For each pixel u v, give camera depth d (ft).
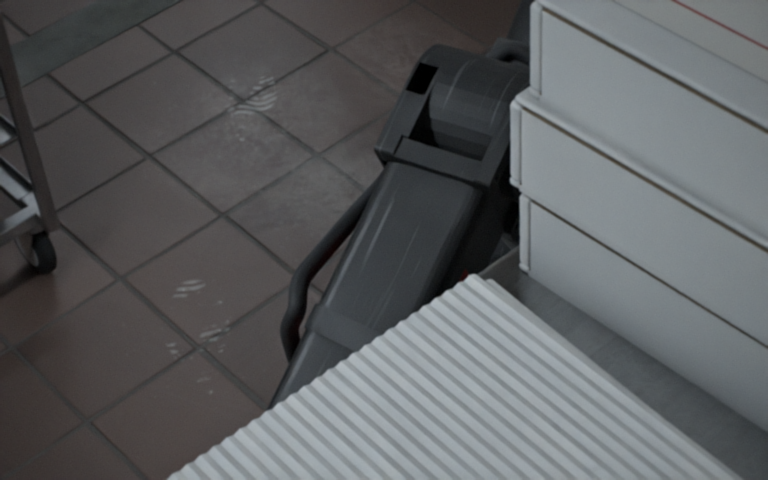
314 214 8.835
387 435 1.663
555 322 1.878
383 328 2.313
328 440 1.664
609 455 1.623
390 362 1.732
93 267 8.656
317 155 9.183
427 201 2.377
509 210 2.503
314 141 9.260
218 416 7.877
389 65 9.704
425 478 1.619
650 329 1.806
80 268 8.657
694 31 1.606
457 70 2.438
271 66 9.770
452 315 1.773
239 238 8.742
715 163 1.586
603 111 1.676
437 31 9.908
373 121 9.360
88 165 9.241
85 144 9.373
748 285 1.630
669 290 1.741
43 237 8.413
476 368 1.716
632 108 1.638
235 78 9.711
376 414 1.681
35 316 8.427
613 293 1.822
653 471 1.606
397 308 2.320
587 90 1.678
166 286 8.521
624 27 1.620
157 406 7.945
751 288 1.629
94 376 8.109
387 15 10.062
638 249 1.737
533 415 1.667
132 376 8.092
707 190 1.617
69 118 9.551
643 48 1.594
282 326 2.428
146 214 8.920
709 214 1.622
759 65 1.562
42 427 7.896
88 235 8.832
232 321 8.314
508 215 2.502
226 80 9.703
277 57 9.828
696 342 1.755
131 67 9.854
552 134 1.742
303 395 1.708
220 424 7.840
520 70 2.439
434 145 2.439
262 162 9.164
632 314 1.816
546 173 1.789
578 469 1.614
